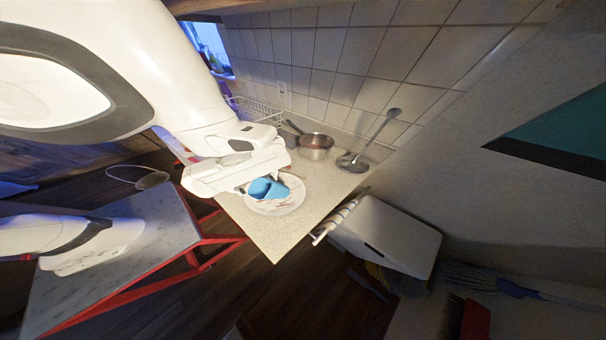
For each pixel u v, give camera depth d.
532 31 0.203
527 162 0.302
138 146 1.670
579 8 0.176
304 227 0.365
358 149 0.567
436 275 0.758
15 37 0.068
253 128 0.168
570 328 0.373
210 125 0.141
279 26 0.431
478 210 0.448
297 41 0.429
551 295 0.400
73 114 0.090
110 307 0.409
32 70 0.074
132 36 0.086
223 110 0.147
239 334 0.693
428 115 0.353
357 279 0.876
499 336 0.446
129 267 0.380
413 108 0.363
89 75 0.083
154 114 0.116
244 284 0.891
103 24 0.079
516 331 0.430
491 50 0.235
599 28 0.177
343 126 0.554
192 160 0.538
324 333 0.749
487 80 0.259
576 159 0.229
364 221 0.621
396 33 0.288
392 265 0.580
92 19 0.077
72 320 0.334
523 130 0.240
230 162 0.214
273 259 0.312
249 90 0.800
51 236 0.288
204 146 0.155
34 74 0.075
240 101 0.938
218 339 0.684
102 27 0.079
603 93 0.174
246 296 0.851
